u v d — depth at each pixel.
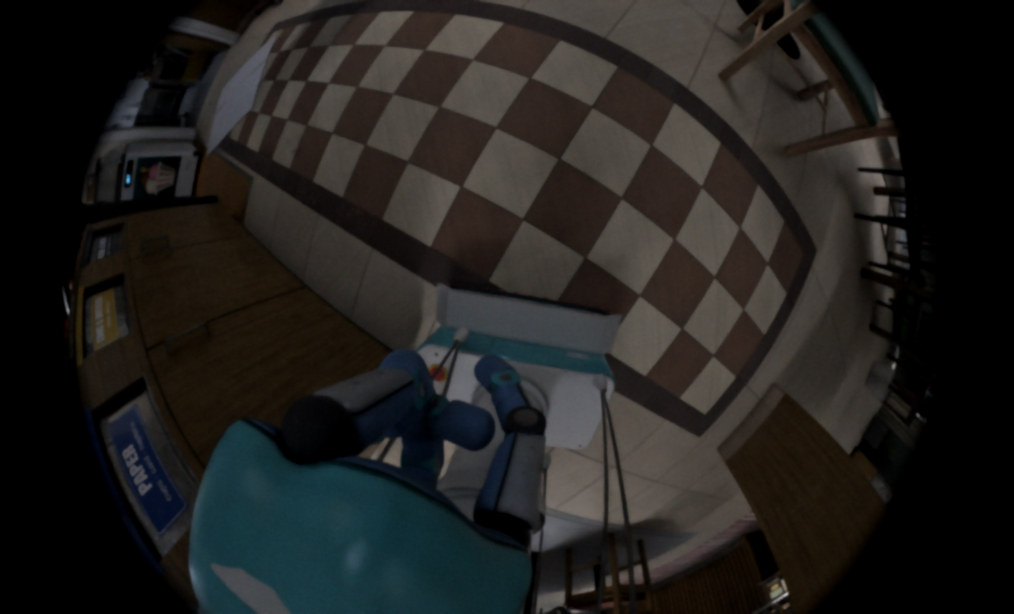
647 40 0.408
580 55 0.480
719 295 0.625
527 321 0.602
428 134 0.621
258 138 0.671
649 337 0.702
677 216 0.588
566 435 0.558
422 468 0.083
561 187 0.622
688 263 0.619
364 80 0.571
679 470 0.849
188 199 0.572
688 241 0.602
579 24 0.432
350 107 0.609
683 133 0.505
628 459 0.854
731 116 0.436
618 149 0.564
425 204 0.686
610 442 0.836
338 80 0.572
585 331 0.588
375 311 0.814
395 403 0.057
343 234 0.750
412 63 0.542
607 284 0.679
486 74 0.541
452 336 0.590
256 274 0.592
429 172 0.656
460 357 0.533
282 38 0.457
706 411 0.744
